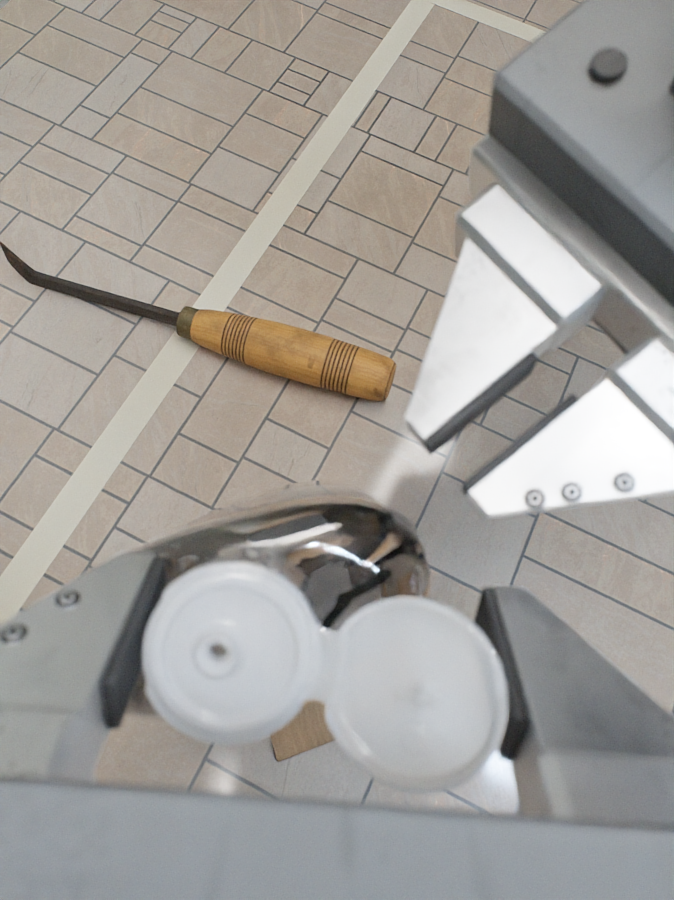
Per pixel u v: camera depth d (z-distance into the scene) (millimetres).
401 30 495
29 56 456
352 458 356
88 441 349
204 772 292
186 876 51
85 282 387
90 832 53
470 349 119
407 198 431
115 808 55
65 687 83
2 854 51
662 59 106
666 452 110
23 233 398
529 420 373
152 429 354
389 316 394
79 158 424
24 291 382
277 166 433
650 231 103
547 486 113
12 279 384
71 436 349
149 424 355
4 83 445
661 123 104
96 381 363
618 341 139
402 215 425
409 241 417
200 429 356
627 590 338
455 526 345
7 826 53
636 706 90
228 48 474
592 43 108
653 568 344
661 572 343
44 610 94
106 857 51
